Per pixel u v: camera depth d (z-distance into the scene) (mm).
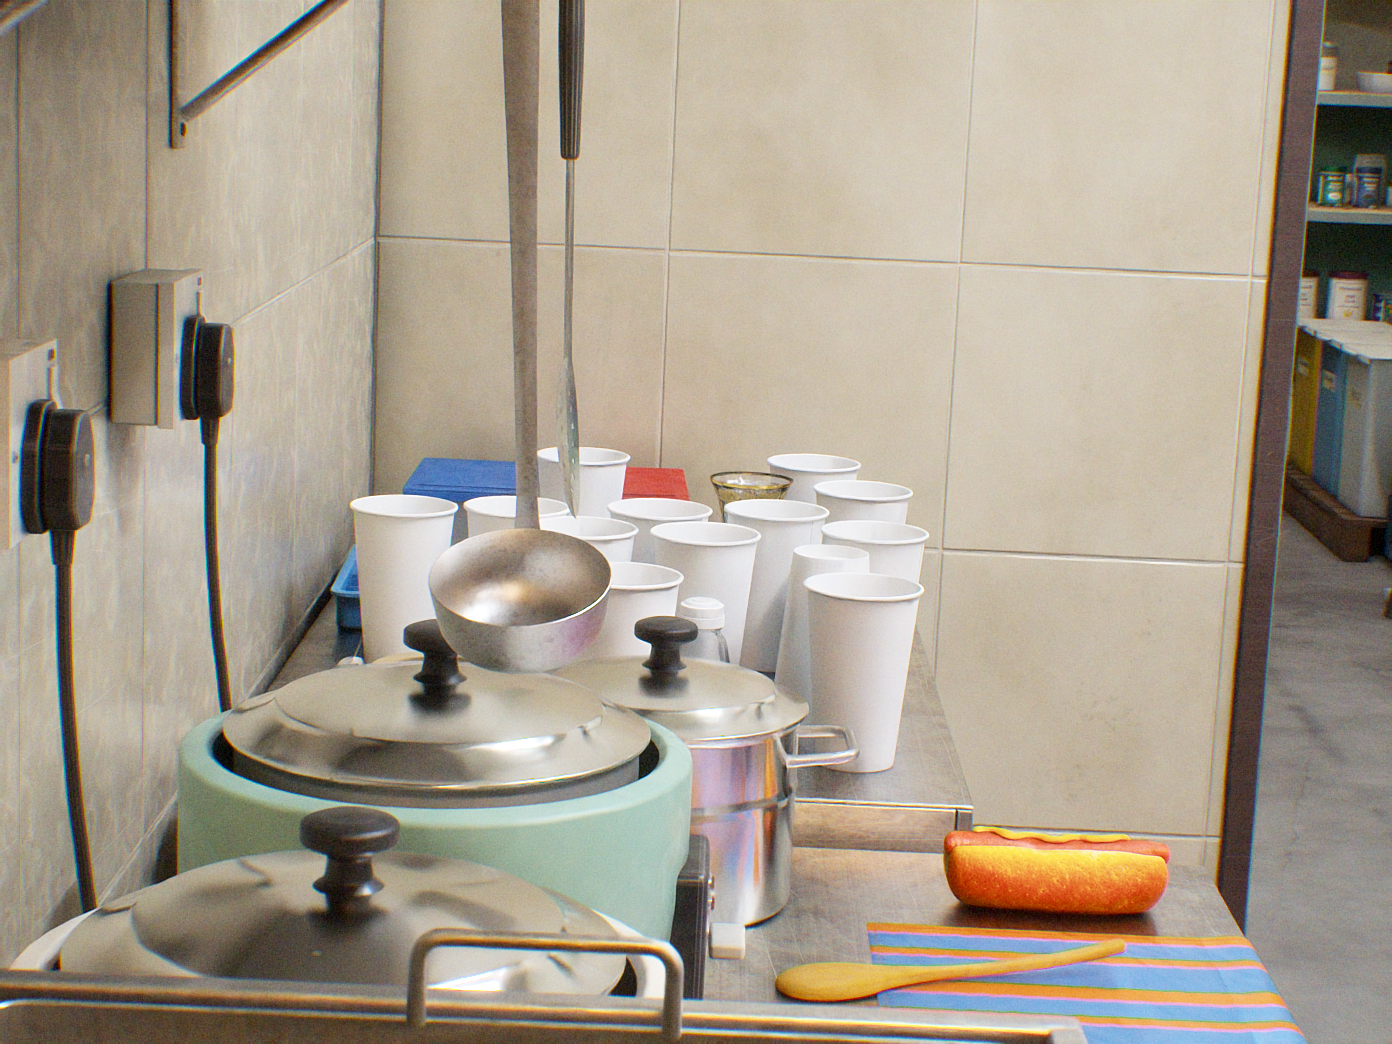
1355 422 7467
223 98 1881
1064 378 2768
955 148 2726
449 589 1300
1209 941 1741
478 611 1312
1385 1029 3880
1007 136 2723
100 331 1538
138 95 1610
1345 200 8470
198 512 1859
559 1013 842
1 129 1309
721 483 2441
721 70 2714
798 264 2749
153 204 1666
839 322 2760
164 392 1560
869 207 2738
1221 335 2758
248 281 2016
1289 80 2702
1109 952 1663
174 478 1770
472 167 2735
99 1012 837
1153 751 2840
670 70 2715
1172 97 2714
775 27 2706
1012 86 2714
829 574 2029
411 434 2786
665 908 1445
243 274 1993
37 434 1224
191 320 1584
